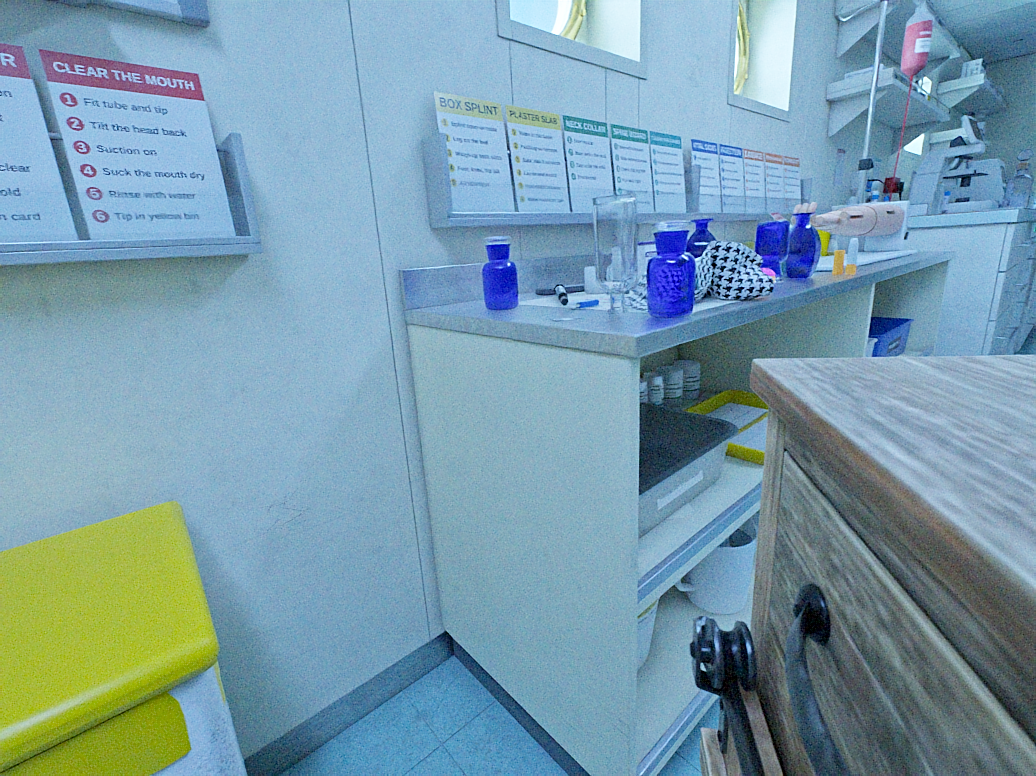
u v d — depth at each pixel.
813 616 0.205
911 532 0.135
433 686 1.003
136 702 0.366
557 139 0.998
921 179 2.274
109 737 0.365
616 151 1.122
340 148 0.748
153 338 0.632
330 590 0.856
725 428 0.903
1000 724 0.114
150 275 0.620
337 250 0.770
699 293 0.643
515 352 0.649
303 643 0.839
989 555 0.107
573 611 0.675
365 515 0.878
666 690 0.842
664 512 0.769
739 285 0.681
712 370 1.390
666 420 1.004
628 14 1.159
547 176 0.985
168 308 0.638
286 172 0.704
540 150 0.969
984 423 0.175
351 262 0.787
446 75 0.844
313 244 0.744
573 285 0.979
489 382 0.710
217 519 0.718
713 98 1.405
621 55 1.196
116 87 0.552
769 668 0.280
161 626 0.408
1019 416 0.179
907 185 2.952
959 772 0.127
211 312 0.670
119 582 0.470
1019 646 0.100
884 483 0.148
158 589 0.456
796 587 0.238
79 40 0.545
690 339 0.562
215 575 0.728
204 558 0.714
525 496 0.703
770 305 0.695
